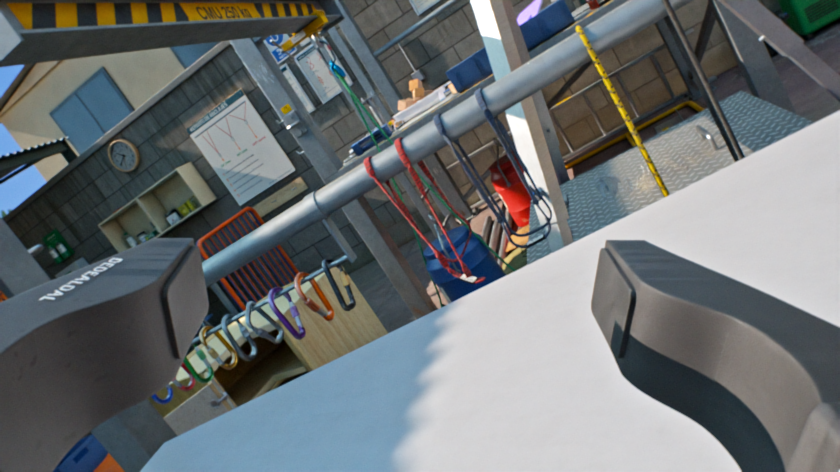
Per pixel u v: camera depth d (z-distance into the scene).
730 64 4.221
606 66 4.389
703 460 0.416
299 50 4.791
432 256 2.673
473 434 0.609
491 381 0.683
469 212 4.692
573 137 4.620
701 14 4.143
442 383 0.748
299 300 2.291
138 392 0.105
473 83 2.717
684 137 1.852
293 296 2.481
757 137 1.546
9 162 4.945
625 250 0.118
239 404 2.351
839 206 0.591
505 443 0.565
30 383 0.087
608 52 4.351
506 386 0.655
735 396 0.096
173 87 5.093
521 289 0.867
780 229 0.616
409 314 3.503
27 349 0.086
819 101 2.819
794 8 3.703
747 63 2.423
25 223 5.972
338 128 4.965
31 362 0.087
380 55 4.681
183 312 0.113
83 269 0.106
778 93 2.440
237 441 0.979
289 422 0.924
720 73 4.255
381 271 4.825
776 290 0.533
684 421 0.459
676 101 4.274
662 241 0.746
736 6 1.516
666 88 4.362
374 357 0.963
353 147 3.002
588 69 4.421
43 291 0.098
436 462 0.602
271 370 2.518
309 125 2.903
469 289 2.654
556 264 0.875
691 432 0.445
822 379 0.078
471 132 4.762
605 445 0.486
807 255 0.552
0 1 1.122
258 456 0.874
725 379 0.097
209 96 5.085
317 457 0.763
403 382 0.816
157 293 0.103
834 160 0.676
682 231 0.739
